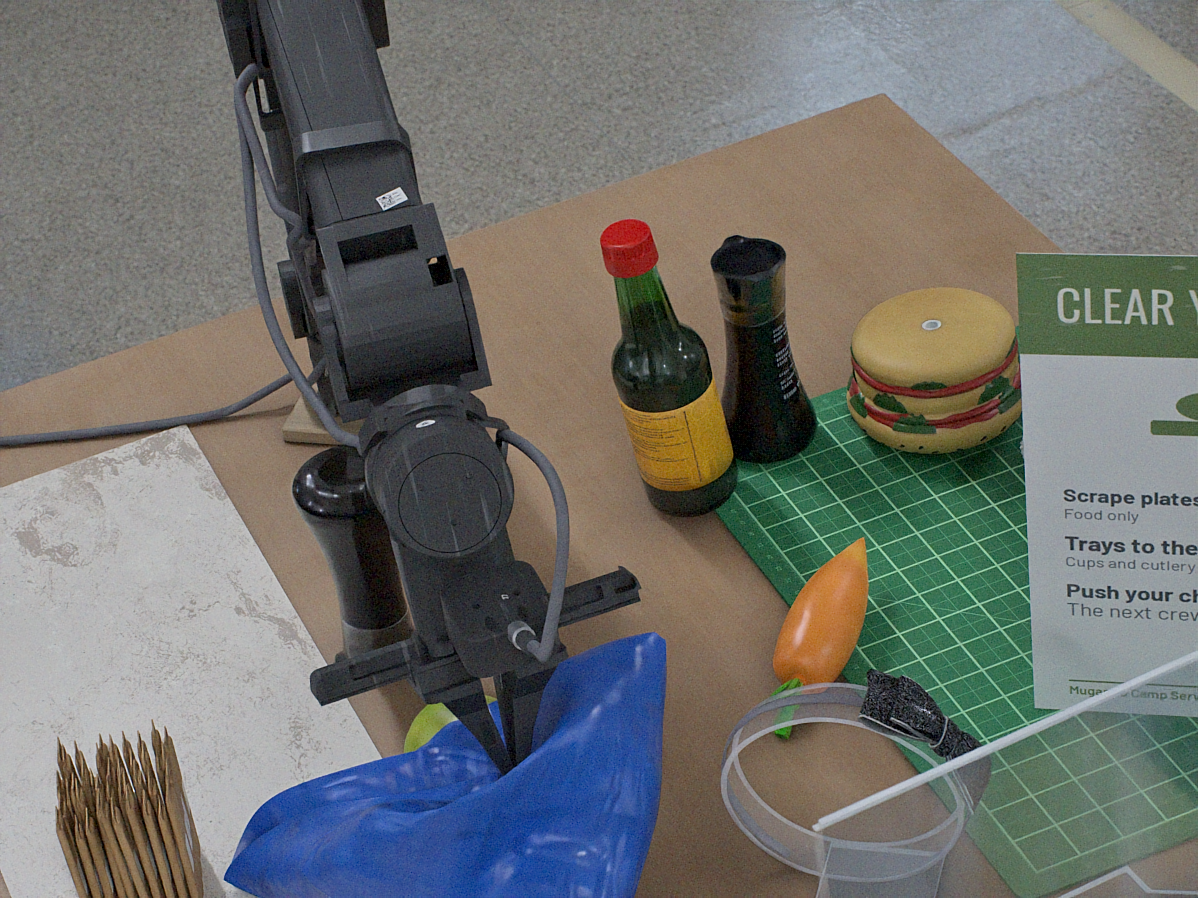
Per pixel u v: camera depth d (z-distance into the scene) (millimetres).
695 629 1695
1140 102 3470
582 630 1708
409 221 1413
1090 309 1427
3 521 1864
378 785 1547
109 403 1955
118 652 1746
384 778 1548
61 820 1514
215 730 1679
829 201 2030
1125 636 1554
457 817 1439
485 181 3528
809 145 2090
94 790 1530
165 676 1723
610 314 1958
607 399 1883
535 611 1374
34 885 1599
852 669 1646
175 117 3750
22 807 1650
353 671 1459
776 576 1718
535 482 1825
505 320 1969
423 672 1444
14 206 3630
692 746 1619
